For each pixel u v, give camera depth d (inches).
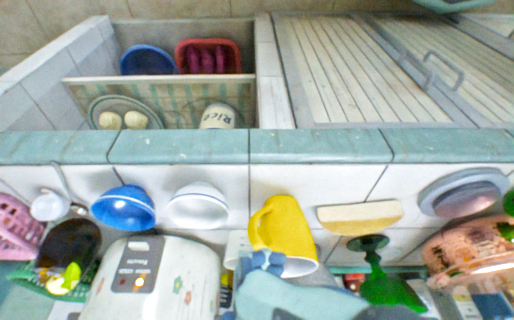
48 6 35.03
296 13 32.64
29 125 21.57
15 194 15.45
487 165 13.12
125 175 13.89
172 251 17.70
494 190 13.34
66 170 13.57
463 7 26.83
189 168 13.38
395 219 15.24
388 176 13.87
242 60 39.07
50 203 14.16
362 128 14.12
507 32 28.63
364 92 18.53
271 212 14.07
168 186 14.67
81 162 12.95
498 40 26.00
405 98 17.74
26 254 17.20
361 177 13.93
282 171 13.55
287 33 27.47
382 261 24.13
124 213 15.45
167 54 37.33
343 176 13.87
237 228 18.78
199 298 16.98
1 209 14.84
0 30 37.41
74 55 27.29
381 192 15.08
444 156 12.58
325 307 5.03
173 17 36.20
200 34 36.05
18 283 21.00
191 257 18.16
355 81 19.56
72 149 13.08
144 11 35.73
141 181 14.31
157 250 16.82
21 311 26.81
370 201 15.86
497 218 16.07
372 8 35.34
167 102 27.14
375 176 13.86
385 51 23.64
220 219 14.78
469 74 20.38
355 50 23.96
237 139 13.50
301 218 13.85
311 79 19.84
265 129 14.10
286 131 13.94
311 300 5.25
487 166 13.18
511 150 12.68
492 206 16.35
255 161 12.85
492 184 13.57
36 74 22.27
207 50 37.70
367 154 12.62
